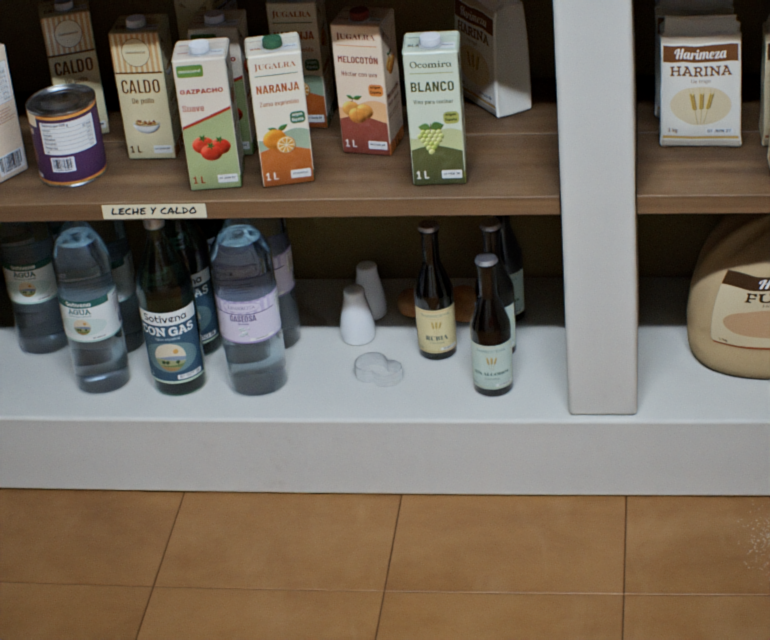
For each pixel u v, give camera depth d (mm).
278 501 2807
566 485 2747
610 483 2736
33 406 2825
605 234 2518
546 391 2749
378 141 2633
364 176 2598
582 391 2664
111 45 2602
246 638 2552
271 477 2806
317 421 2738
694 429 2665
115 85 2933
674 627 2499
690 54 2516
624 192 2479
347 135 2644
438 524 2730
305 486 2807
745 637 2469
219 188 2602
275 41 2487
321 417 2740
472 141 2661
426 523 2734
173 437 2786
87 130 2614
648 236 2966
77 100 2622
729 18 2502
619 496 2749
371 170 2611
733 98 2541
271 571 2670
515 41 2667
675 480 2719
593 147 2448
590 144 2446
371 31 2539
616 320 2591
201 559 2705
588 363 2636
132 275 2874
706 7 2579
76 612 2625
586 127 2433
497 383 2732
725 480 2708
